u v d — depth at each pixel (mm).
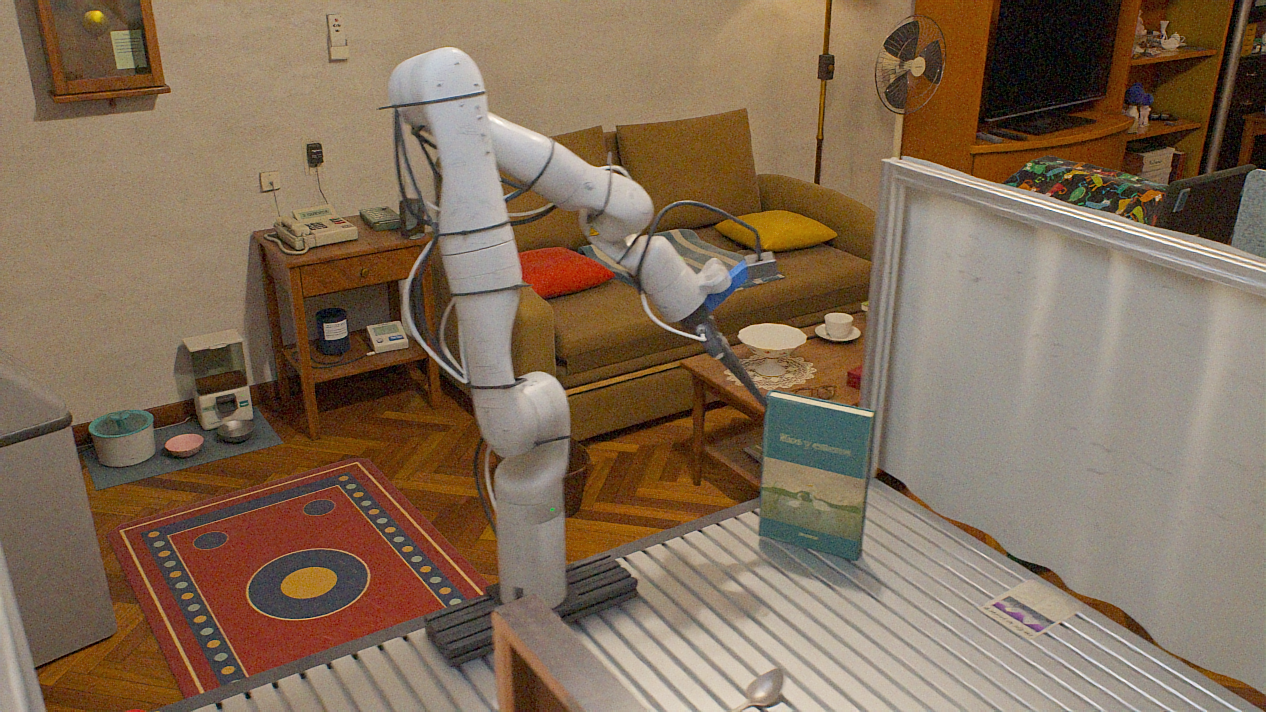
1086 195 4584
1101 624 1591
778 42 4775
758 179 4747
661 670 1498
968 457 1789
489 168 1376
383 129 3969
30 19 3279
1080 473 1616
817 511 1731
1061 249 1550
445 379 4257
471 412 4003
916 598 1646
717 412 4009
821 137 4783
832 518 1723
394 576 3076
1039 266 1596
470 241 1371
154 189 3625
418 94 1327
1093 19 5309
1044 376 1621
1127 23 5434
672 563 1726
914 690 1463
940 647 1556
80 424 3746
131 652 2787
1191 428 1453
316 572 3092
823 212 4409
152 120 3551
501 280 1389
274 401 4080
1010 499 1735
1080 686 1471
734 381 3251
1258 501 1391
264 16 3624
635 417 3790
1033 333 1628
